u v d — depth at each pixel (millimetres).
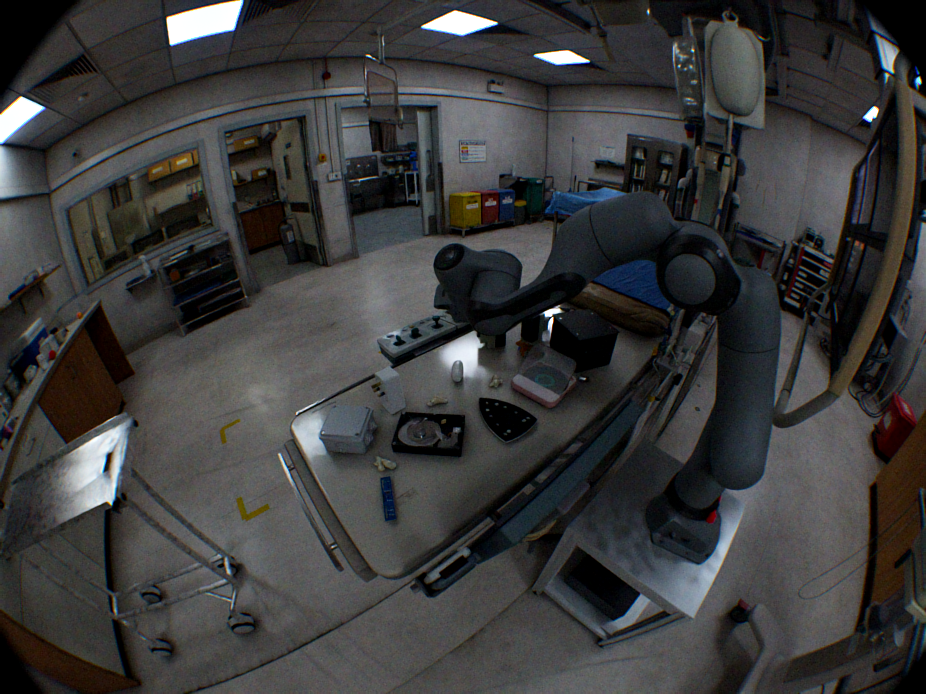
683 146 3477
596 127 4607
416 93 3495
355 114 6147
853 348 301
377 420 762
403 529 540
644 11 557
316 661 799
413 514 566
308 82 2604
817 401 393
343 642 882
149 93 1395
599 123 4520
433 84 3582
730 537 584
